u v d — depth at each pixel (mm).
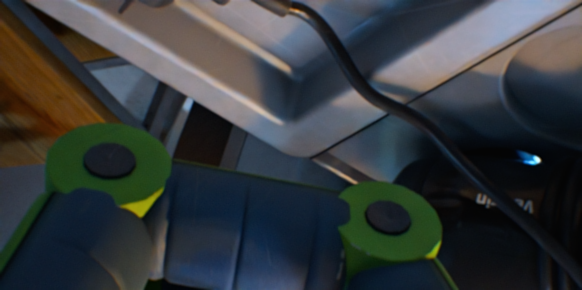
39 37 1277
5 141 1506
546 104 459
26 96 1371
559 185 430
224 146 760
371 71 442
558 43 421
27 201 2074
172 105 2195
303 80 500
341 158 527
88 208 112
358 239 118
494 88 443
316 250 118
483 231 434
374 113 466
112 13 457
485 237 433
